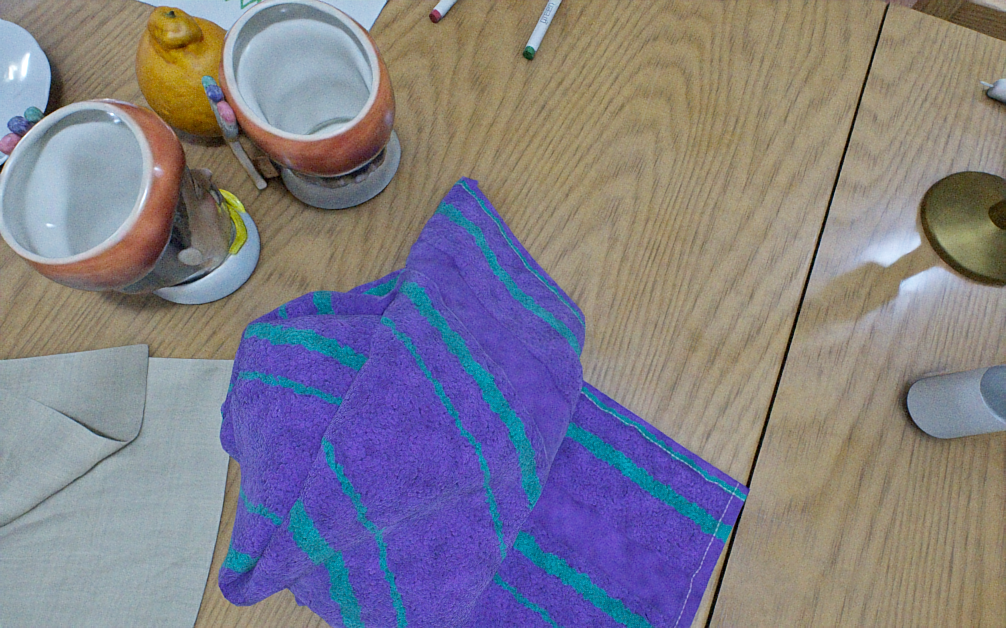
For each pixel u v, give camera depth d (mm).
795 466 307
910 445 312
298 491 226
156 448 297
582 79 386
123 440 295
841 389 321
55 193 269
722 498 296
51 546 278
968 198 352
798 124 380
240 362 280
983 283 346
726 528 291
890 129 381
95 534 283
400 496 230
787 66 396
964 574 292
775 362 325
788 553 292
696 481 298
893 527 298
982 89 395
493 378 262
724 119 379
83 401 303
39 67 354
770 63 396
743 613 282
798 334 331
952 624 284
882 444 312
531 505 267
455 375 255
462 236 315
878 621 283
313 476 218
